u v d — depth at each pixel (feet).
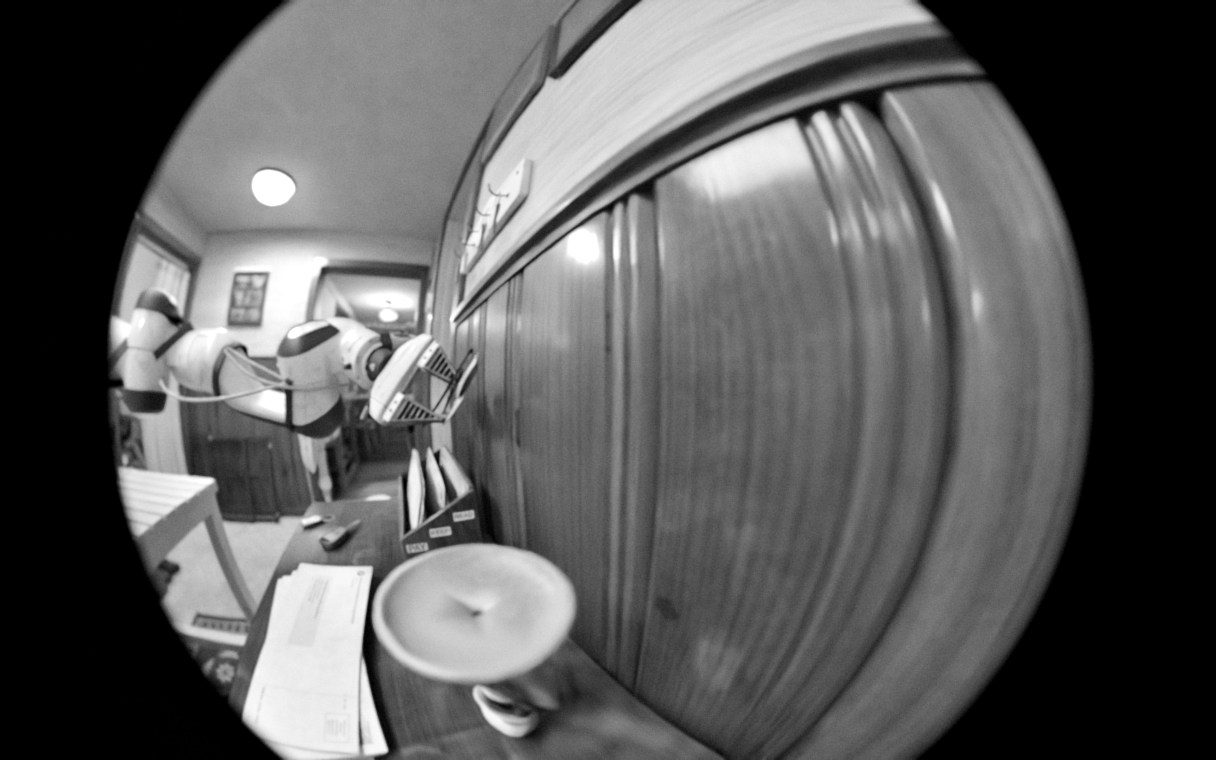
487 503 1.345
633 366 0.522
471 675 0.183
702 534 0.387
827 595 0.225
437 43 1.282
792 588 0.261
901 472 0.187
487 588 0.387
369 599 0.620
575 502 0.669
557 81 0.989
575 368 0.667
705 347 0.398
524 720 0.286
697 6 0.317
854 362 0.238
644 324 0.507
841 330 0.246
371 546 0.943
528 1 1.027
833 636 0.199
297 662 0.200
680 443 0.432
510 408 1.022
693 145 0.370
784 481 0.297
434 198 4.397
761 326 0.328
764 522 0.312
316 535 0.847
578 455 0.657
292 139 1.535
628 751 0.265
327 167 2.495
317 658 0.256
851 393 0.238
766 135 0.278
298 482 3.903
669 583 0.428
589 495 0.623
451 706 0.333
